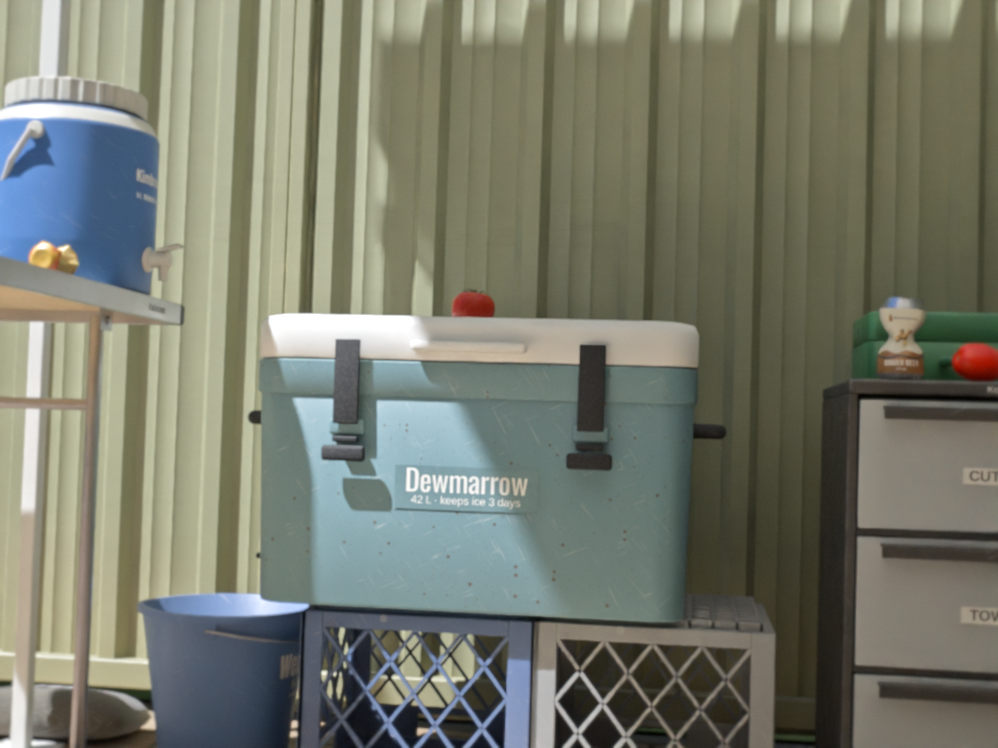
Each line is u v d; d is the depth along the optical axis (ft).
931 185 7.518
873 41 7.578
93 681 7.940
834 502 6.482
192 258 8.095
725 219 7.668
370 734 7.095
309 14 7.948
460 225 7.877
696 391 5.905
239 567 7.963
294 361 6.049
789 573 7.515
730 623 5.911
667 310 7.685
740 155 7.591
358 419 5.984
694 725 6.889
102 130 5.597
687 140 7.720
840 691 5.997
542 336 5.899
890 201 7.545
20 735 6.729
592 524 5.853
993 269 7.449
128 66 8.127
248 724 6.396
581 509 5.862
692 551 7.588
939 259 7.492
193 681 6.342
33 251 5.096
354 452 5.916
